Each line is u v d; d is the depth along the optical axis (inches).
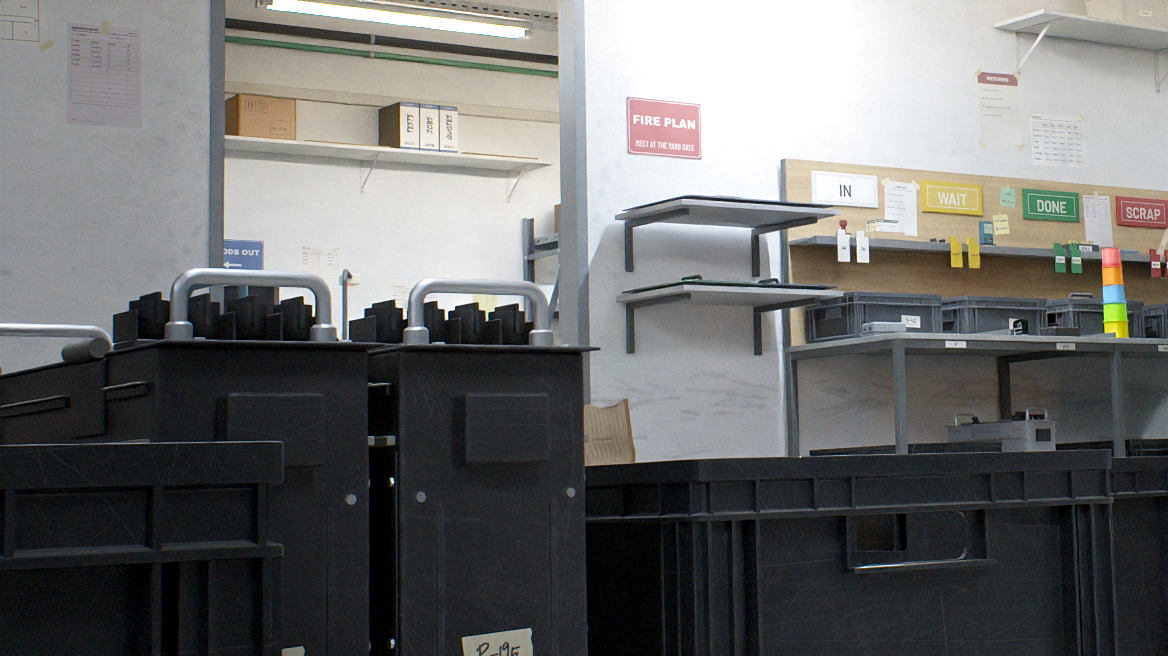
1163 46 350.78
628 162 286.27
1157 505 90.18
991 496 63.42
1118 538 88.35
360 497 51.22
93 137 241.28
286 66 426.00
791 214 283.61
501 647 53.25
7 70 236.13
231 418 48.71
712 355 291.23
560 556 54.62
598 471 60.71
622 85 287.09
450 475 52.93
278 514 31.31
